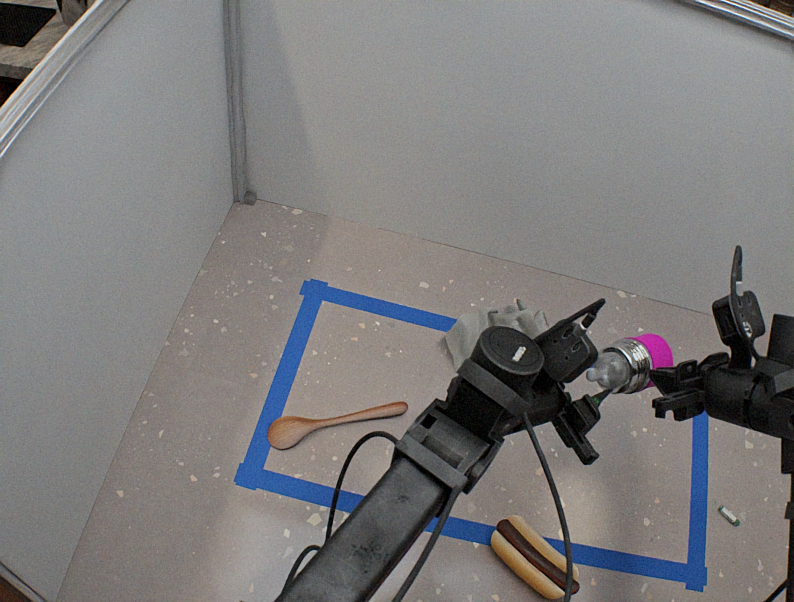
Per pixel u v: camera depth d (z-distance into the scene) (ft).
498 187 3.982
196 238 3.933
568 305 4.276
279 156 4.161
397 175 4.082
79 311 2.723
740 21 2.857
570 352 2.231
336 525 3.369
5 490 2.376
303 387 3.774
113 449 3.393
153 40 2.728
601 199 3.871
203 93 3.447
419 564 1.762
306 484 3.470
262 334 3.929
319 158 4.109
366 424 3.693
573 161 3.719
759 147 3.337
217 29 3.372
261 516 3.350
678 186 3.667
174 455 3.470
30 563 2.663
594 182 3.793
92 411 3.052
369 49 3.465
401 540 1.855
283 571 3.209
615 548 3.434
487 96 3.532
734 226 3.771
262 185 4.379
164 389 3.669
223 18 3.404
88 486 3.159
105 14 2.187
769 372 2.077
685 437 3.840
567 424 2.441
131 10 2.466
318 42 3.492
